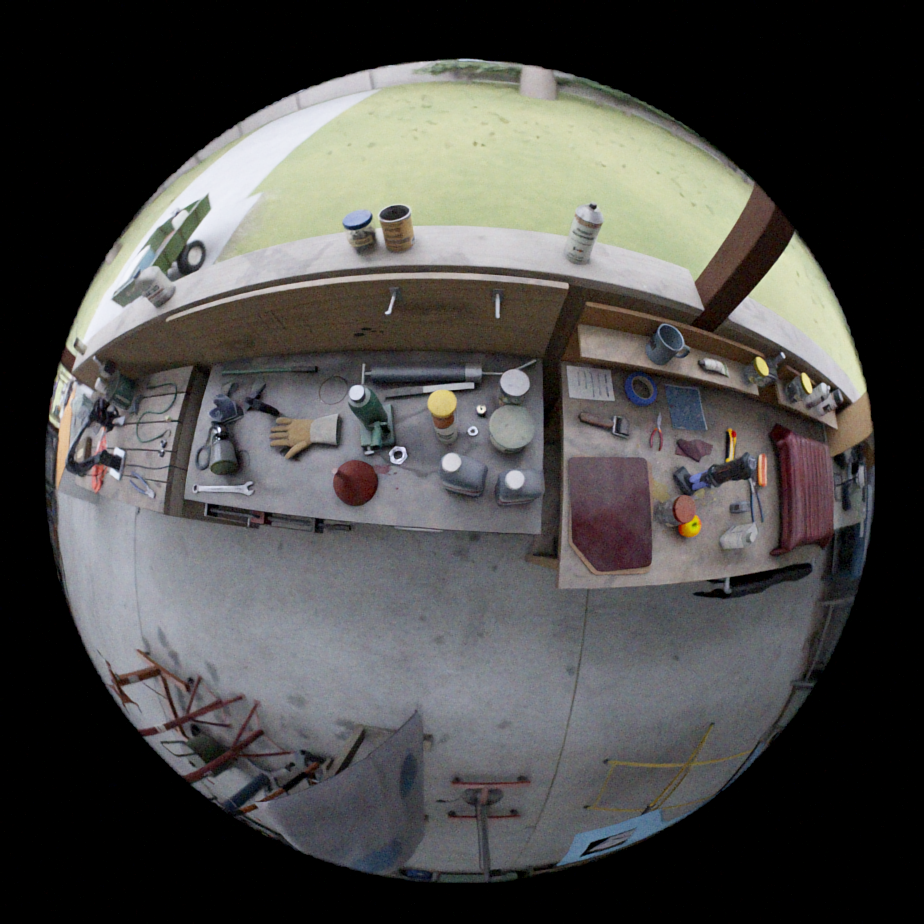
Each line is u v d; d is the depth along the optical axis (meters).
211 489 0.993
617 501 0.972
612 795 1.404
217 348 0.992
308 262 0.745
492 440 0.981
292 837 0.384
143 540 1.811
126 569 1.760
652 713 1.560
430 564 1.787
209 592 1.750
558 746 1.549
